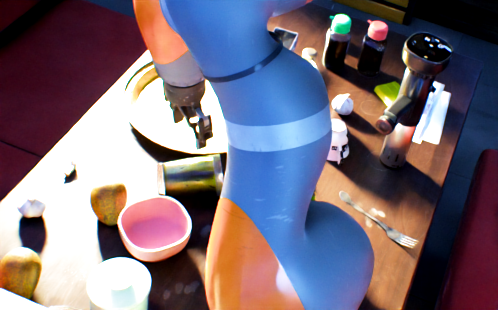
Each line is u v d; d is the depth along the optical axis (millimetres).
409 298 2393
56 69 2225
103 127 1690
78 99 2149
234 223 945
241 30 856
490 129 3073
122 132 1688
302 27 2098
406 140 1678
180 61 1262
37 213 1460
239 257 937
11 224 1460
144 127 1688
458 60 2103
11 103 2093
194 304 1395
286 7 888
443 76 2037
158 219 1500
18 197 1510
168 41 1218
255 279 936
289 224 935
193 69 1290
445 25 3566
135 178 1595
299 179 928
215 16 842
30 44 2288
